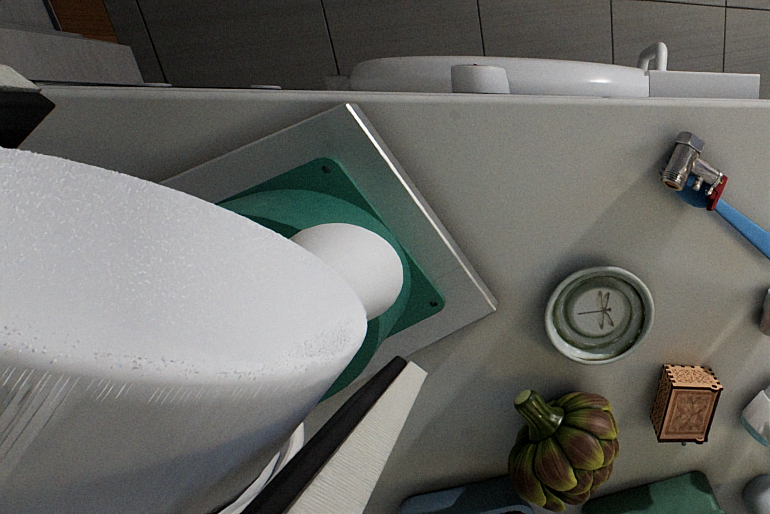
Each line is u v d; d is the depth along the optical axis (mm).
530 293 380
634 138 362
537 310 387
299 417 54
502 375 397
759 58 1217
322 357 51
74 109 260
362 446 51
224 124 282
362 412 55
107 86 281
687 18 1128
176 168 282
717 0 1135
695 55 1164
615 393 440
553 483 334
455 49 1003
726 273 432
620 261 395
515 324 385
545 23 1039
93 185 51
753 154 398
